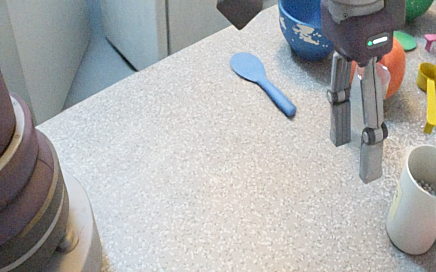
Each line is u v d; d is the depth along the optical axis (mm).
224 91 598
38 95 1669
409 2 688
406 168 407
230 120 563
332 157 528
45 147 355
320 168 516
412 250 436
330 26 315
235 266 431
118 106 573
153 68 626
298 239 453
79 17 2097
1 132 295
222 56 649
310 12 680
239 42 674
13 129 314
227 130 551
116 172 502
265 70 631
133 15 1869
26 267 329
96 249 404
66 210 370
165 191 487
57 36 1830
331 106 371
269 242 450
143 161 514
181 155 522
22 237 313
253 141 540
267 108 579
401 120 575
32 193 323
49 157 352
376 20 284
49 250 346
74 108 569
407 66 655
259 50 662
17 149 308
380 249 446
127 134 541
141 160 515
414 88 621
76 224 396
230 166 514
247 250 443
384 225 466
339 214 474
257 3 287
